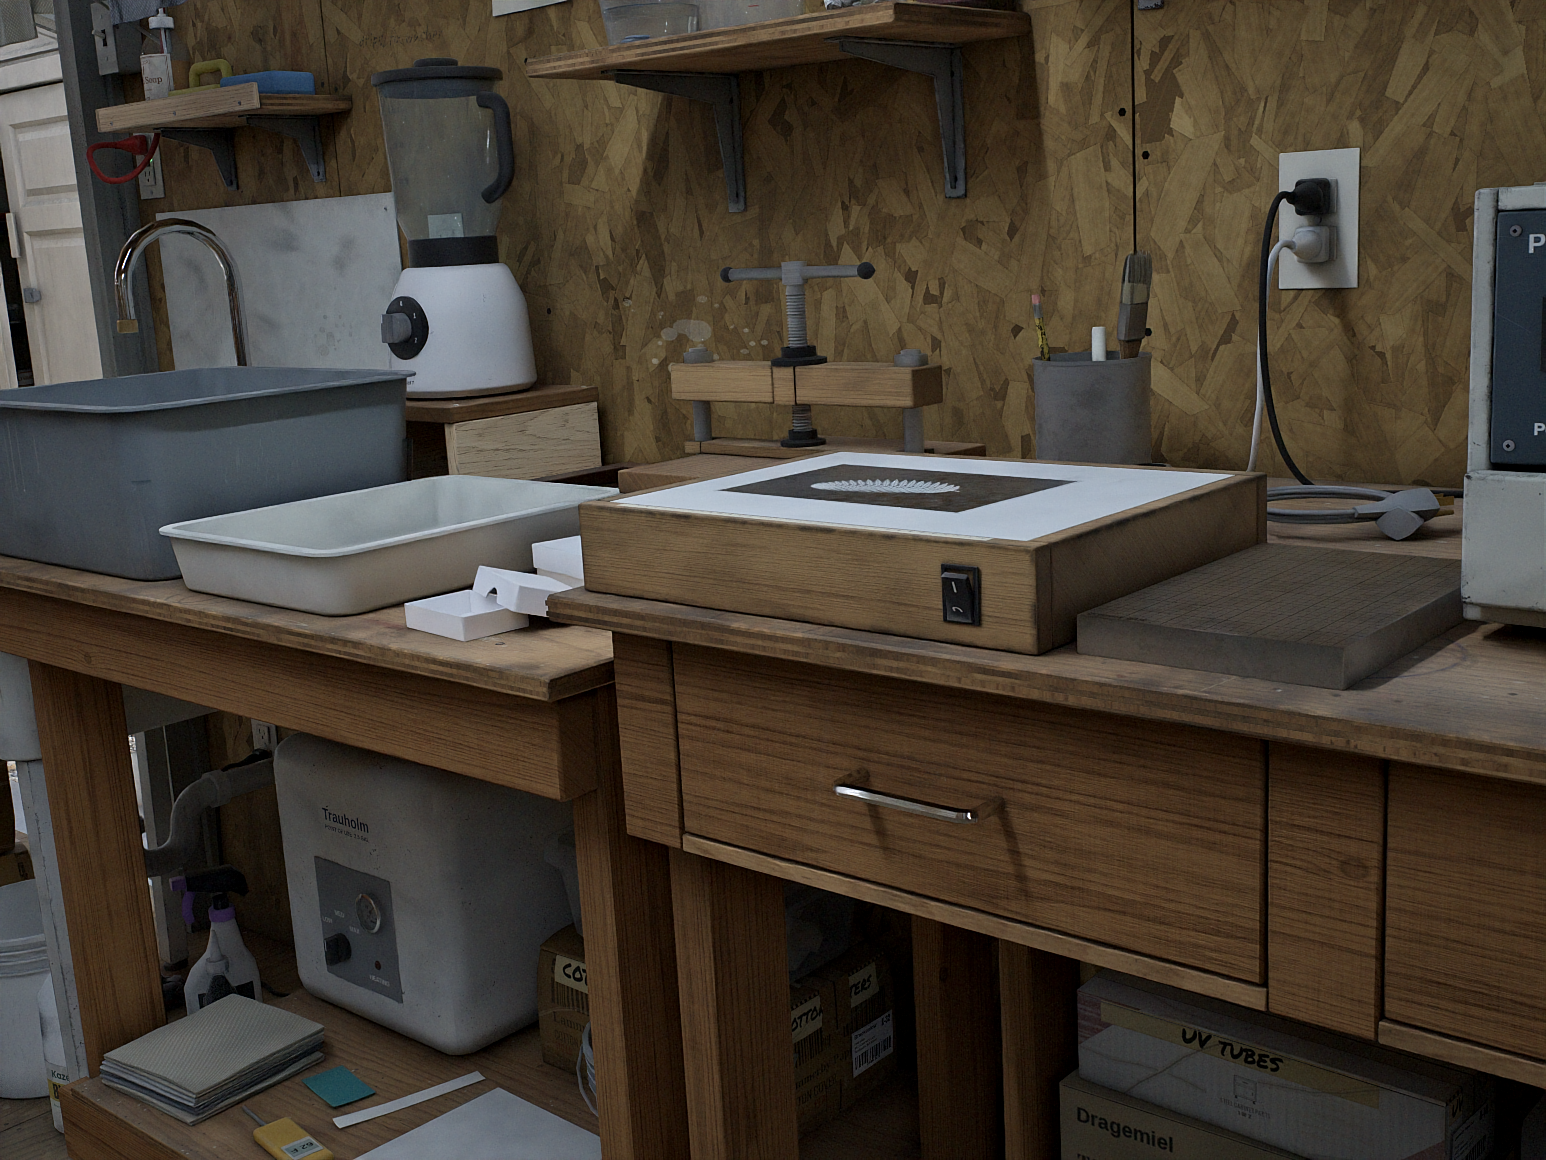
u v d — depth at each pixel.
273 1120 1.848
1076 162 1.577
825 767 1.075
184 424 1.605
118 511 1.615
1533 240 0.862
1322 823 0.856
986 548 0.949
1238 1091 1.424
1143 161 1.532
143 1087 1.903
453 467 1.884
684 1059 1.279
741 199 1.848
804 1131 1.753
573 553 1.472
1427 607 0.921
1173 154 1.512
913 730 1.021
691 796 1.162
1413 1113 1.319
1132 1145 1.499
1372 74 1.384
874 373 1.527
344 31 2.253
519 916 1.977
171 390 2.013
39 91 5.578
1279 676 0.866
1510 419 0.886
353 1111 1.858
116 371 2.692
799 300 1.593
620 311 2.010
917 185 1.698
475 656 1.265
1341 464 1.464
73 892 1.934
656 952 1.347
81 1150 1.962
